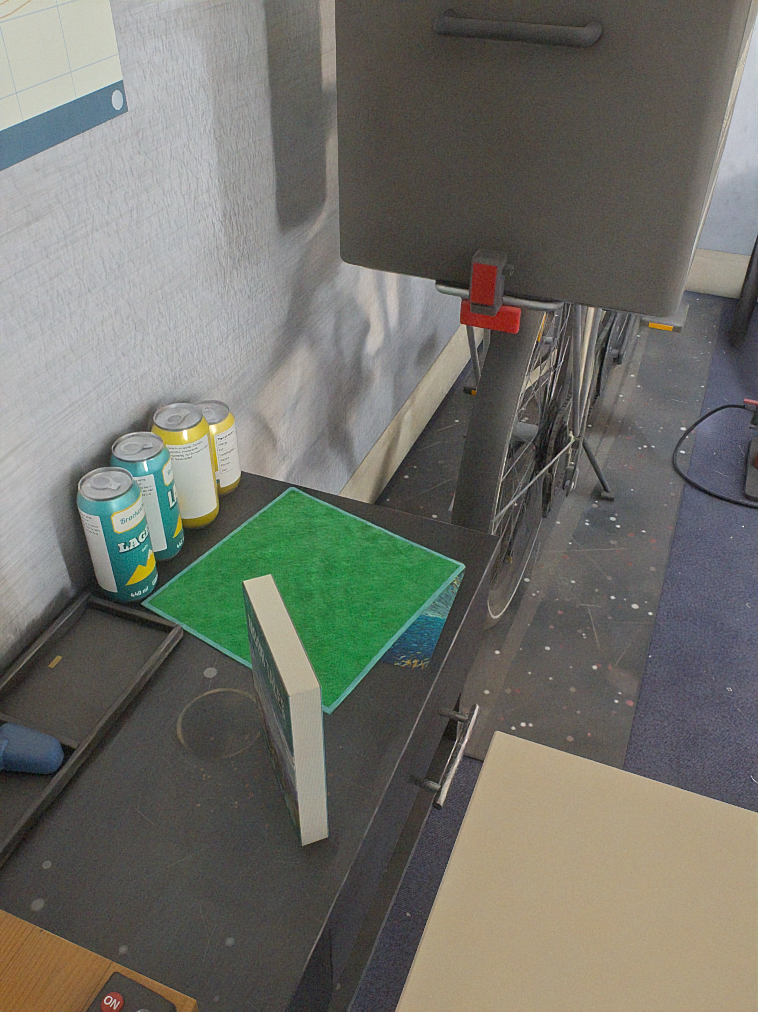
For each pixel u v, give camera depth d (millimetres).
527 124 886
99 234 885
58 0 760
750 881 452
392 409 1933
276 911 708
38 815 768
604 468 2032
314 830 743
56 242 831
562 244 943
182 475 1019
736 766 1405
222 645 929
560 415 1457
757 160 2518
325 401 1557
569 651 1590
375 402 1813
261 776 806
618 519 1887
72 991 533
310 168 1285
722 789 1372
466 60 873
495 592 1522
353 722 854
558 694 1513
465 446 1172
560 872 456
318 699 642
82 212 854
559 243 944
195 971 671
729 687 1532
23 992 532
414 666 909
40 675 891
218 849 750
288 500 1124
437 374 2168
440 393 2236
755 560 1791
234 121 1067
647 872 456
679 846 467
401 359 1907
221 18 991
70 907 709
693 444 2112
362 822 770
